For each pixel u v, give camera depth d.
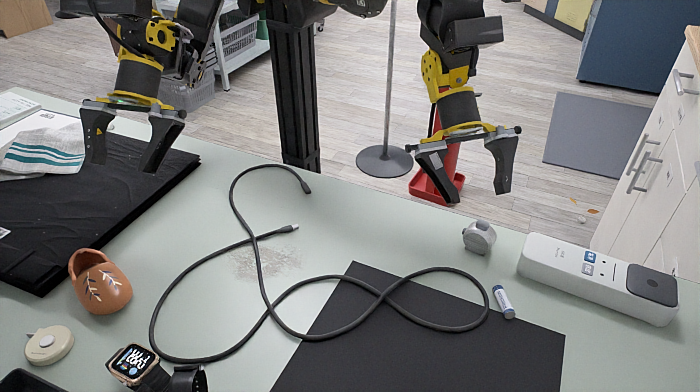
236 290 0.637
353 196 0.807
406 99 2.918
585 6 3.612
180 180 0.832
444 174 0.610
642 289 0.586
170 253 0.693
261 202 0.792
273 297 0.627
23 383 0.514
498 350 0.559
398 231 0.735
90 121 0.644
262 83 3.099
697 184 0.894
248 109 2.798
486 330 0.582
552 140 2.512
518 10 4.477
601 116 2.737
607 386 0.527
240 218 0.749
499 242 0.716
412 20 4.209
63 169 0.817
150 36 0.617
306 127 0.923
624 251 1.268
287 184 0.834
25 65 3.323
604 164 2.328
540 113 2.777
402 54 3.535
